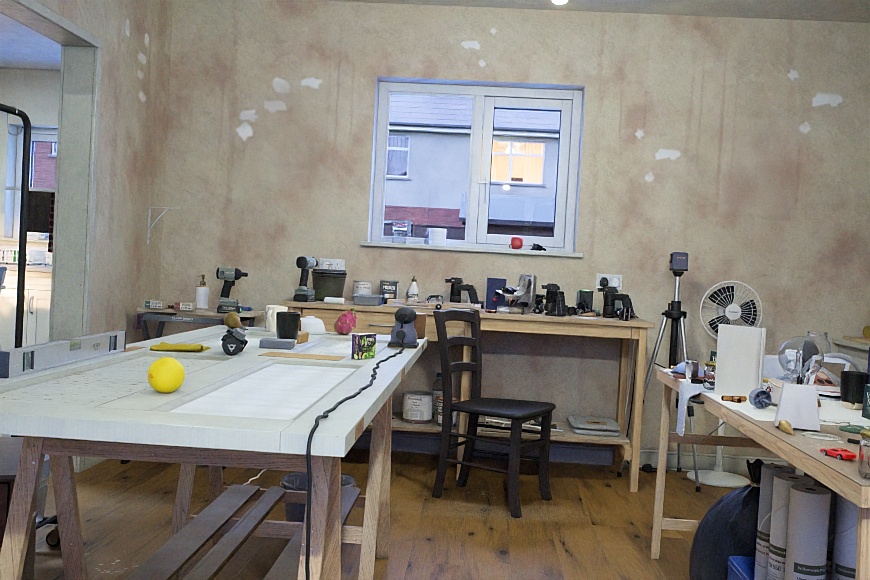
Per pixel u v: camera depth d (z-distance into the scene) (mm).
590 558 3247
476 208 5030
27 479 1759
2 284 5393
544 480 4037
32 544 2222
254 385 1897
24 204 3021
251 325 4665
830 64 4771
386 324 4323
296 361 2313
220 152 4958
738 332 2528
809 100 4781
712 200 4822
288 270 4954
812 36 4772
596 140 4847
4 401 1487
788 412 2033
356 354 2417
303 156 4934
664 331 4853
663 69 4818
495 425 4592
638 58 4824
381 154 5051
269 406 1646
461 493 4080
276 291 4961
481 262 4896
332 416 1517
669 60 4815
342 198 4928
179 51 4956
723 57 4800
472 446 4178
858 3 4444
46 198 4484
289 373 2127
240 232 4963
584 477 4539
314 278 4634
